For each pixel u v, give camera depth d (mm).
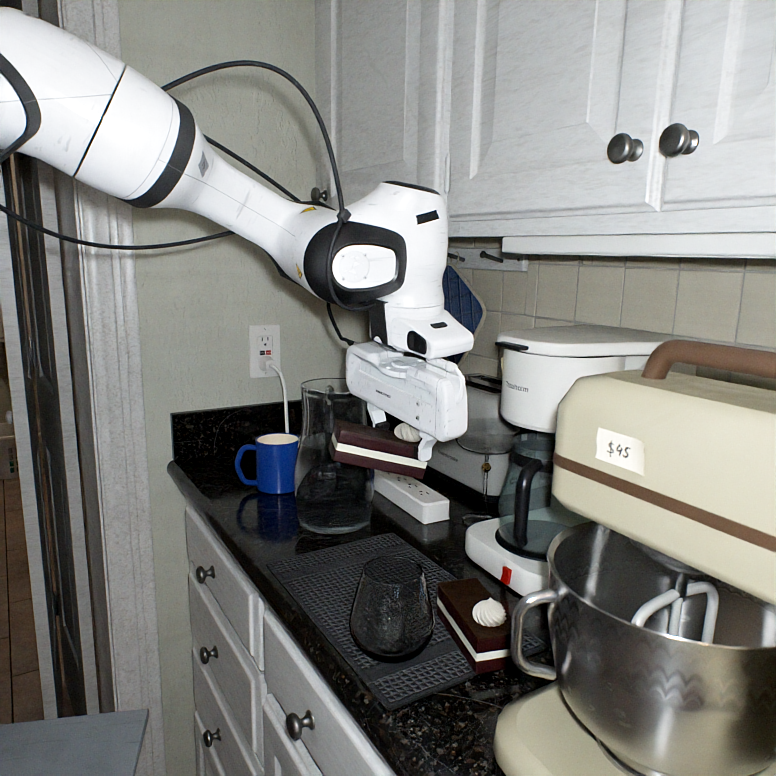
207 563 1182
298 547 963
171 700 1456
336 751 735
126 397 1263
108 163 556
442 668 685
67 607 1797
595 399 496
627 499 473
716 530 415
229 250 1329
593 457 497
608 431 482
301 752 867
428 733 597
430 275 726
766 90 565
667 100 652
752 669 415
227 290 1342
